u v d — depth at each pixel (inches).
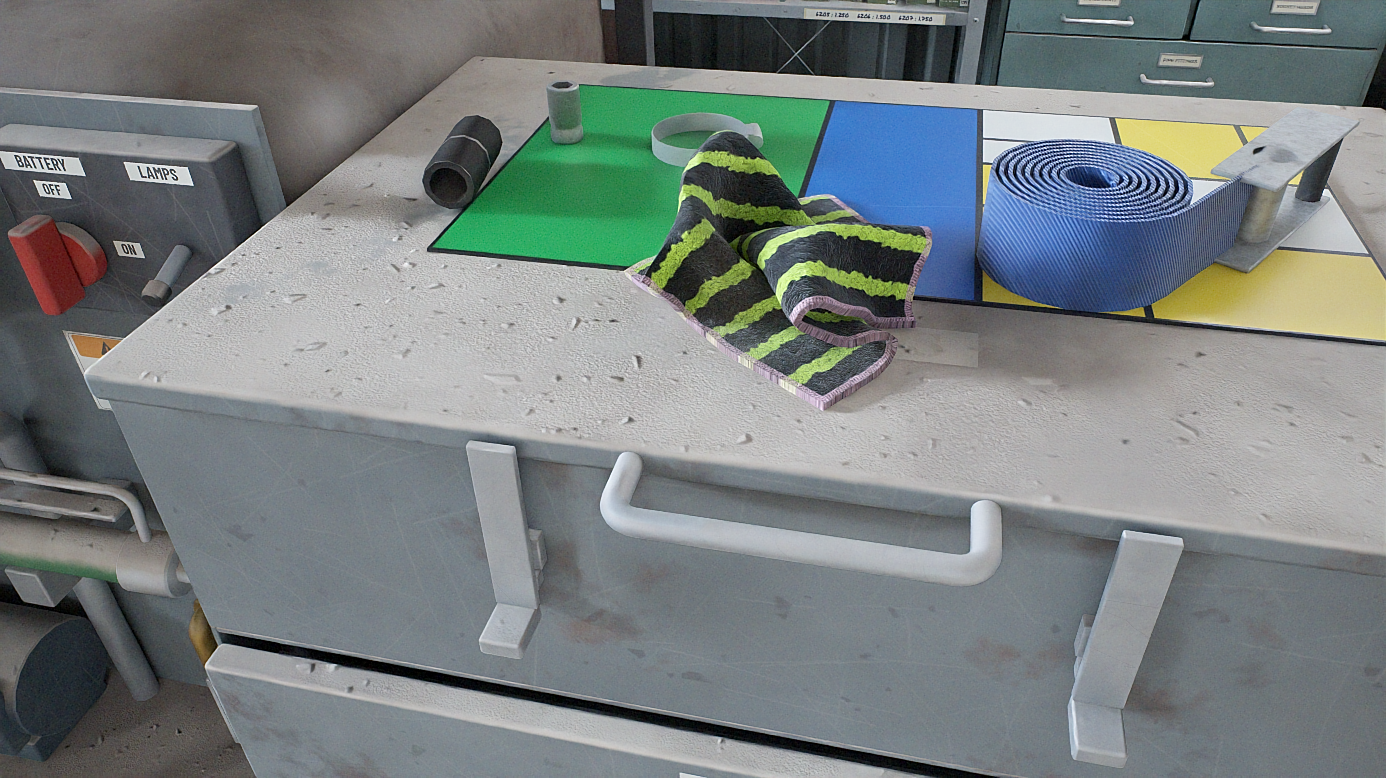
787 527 17.72
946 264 21.75
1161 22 80.69
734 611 19.31
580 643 20.98
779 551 15.47
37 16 29.24
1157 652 17.44
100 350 30.48
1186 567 16.23
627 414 17.85
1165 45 81.60
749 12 87.64
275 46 29.32
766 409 17.88
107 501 29.27
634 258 22.24
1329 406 17.63
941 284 21.07
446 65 34.72
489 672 22.33
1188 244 20.04
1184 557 16.12
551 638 21.11
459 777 23.56
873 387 18.35
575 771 22.27
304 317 20.71
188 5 29.91
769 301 19.83
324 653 25.04
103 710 39.93
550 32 43.03
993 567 15.08
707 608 19.44
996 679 18.75
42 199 25.93
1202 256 20.91
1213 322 19.69
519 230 23.44
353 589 21.69
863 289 19.66
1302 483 16.04
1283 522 15.34
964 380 18.47
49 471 34.67
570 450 17.50
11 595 40.04
